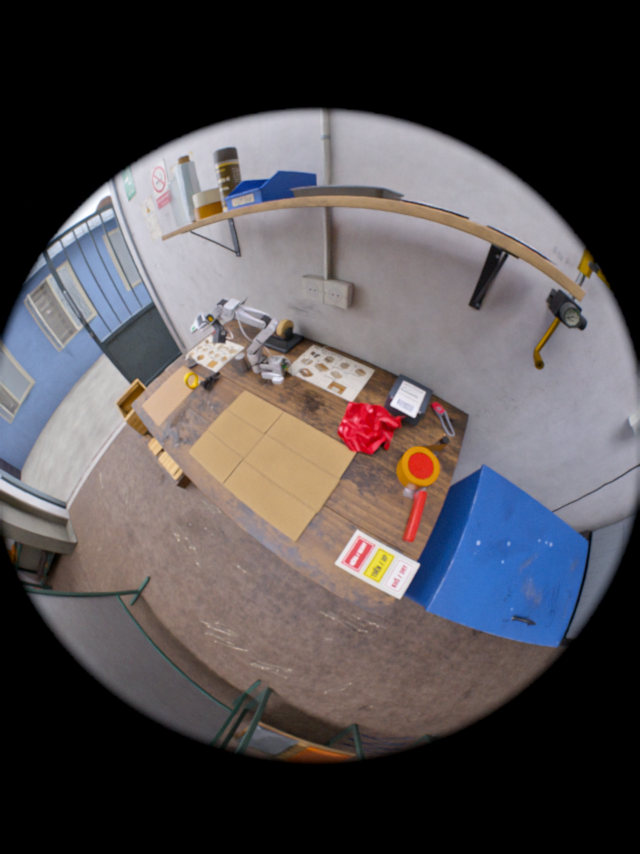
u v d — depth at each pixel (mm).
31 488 779
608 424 217
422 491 472
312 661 811
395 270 425
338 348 790
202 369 779
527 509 429
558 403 348
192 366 785
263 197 235
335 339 761
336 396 676
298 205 223
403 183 214
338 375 721
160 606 933
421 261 365
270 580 1096
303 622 957
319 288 569
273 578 1102
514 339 352
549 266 97
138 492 1365
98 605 527
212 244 613
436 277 377
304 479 540
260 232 496
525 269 211
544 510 415
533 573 327
